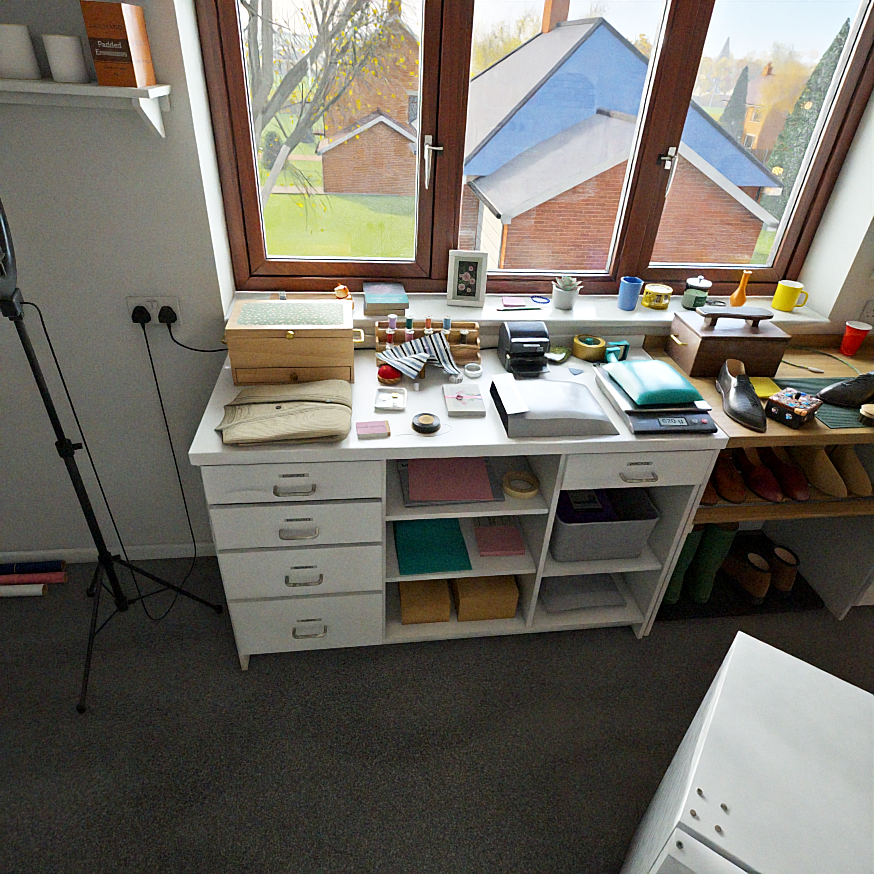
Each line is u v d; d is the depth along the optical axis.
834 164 2.024
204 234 1.675
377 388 1.672
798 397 1.661
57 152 1.517
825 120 1.966
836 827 0.814
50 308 1.731
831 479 1.990
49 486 2.068
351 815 1.572
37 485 2.060
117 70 1.306
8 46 1.291
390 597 2.067
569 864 1.505
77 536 2.206
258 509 1.529
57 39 1.277
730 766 0.877
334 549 1.644
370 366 1.816
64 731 1.715
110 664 1.904
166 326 1.808
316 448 1.431
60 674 1.865
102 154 1.533
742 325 1.901
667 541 1.883
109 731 1.722
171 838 1.502
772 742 0.913
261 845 1.501
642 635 2.104
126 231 1.643
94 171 1.552
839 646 2.136
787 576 2.248
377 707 1.834
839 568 2.226
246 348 1.600
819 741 0.919
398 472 1.811
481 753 1.732
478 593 1.950
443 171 1.868
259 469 1.460
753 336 1.827
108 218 1.619
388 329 1.848
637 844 1.302
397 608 2.028
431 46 1.688
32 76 1.342
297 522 1.571
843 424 1.677
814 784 0.862
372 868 1.473
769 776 0.868
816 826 0.814
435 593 1.978
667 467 1.641
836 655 2.101
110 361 1.846
